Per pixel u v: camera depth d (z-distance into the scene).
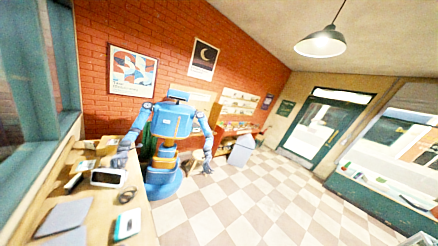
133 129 1.054
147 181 1.430
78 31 1.040
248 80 2.585
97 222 0.539
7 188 0.445
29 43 0.526
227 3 1.414
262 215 1.576
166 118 1.184
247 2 1.321
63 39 0.935
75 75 1.059
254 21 1.624
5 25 0.478
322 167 2.913
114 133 1.585
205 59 1.798
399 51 1.494
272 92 3.400
